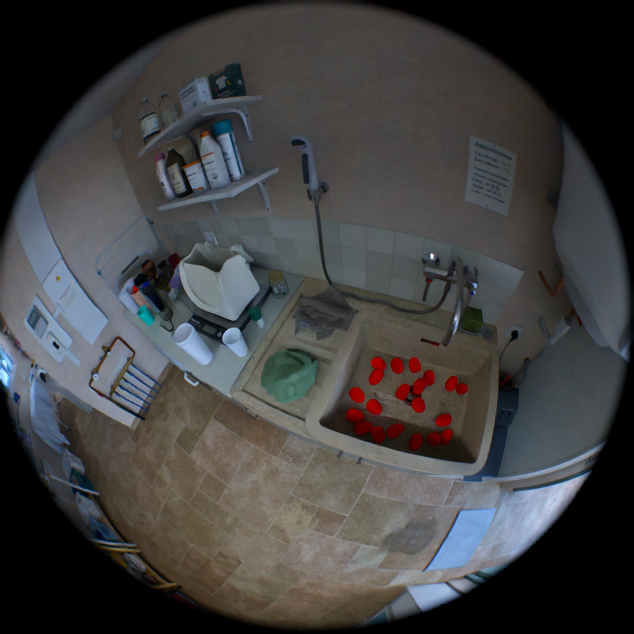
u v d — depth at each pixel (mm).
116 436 1330
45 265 466
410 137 390
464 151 338
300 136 423
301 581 522
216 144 454
